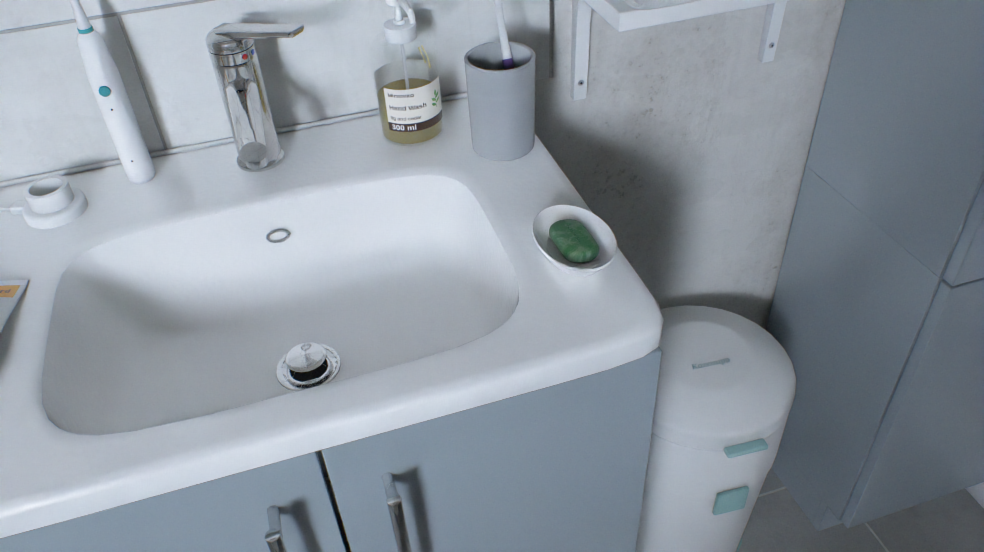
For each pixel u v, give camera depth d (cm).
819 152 116.7
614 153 110.4
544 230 73.3
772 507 145.7
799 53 109.7
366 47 89.4
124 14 79.6
